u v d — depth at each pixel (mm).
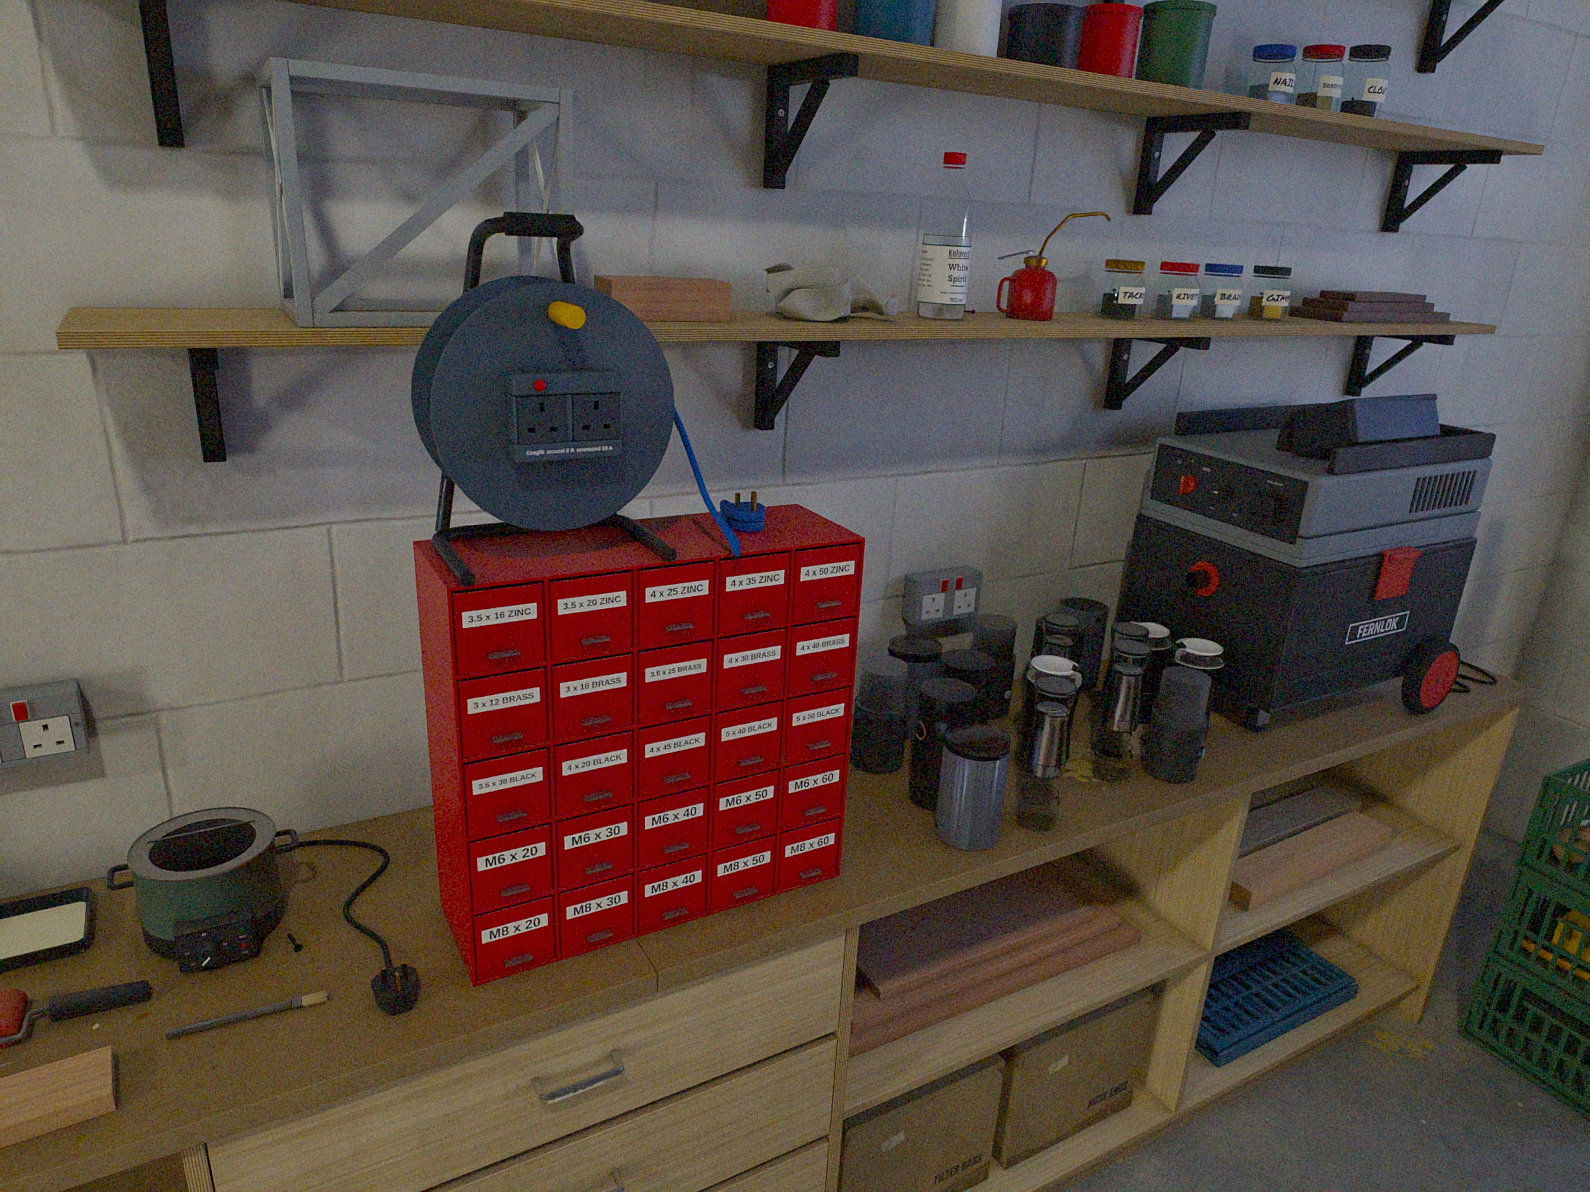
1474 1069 2405
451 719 1115
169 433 1247
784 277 1450
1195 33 1613
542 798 1180
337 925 1301
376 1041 1127
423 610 1179
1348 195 2167
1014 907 1952
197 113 1162
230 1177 1071
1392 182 2222
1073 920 1930
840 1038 1479
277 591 1365
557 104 1153
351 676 1448
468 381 1023
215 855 1317
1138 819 1649
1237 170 1986
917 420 1796
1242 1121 2228
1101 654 2068
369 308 1281
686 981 1280
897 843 1540
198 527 1294
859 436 1746
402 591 1446
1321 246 2175
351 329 1110
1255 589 1842
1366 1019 2511
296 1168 1106
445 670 1109
